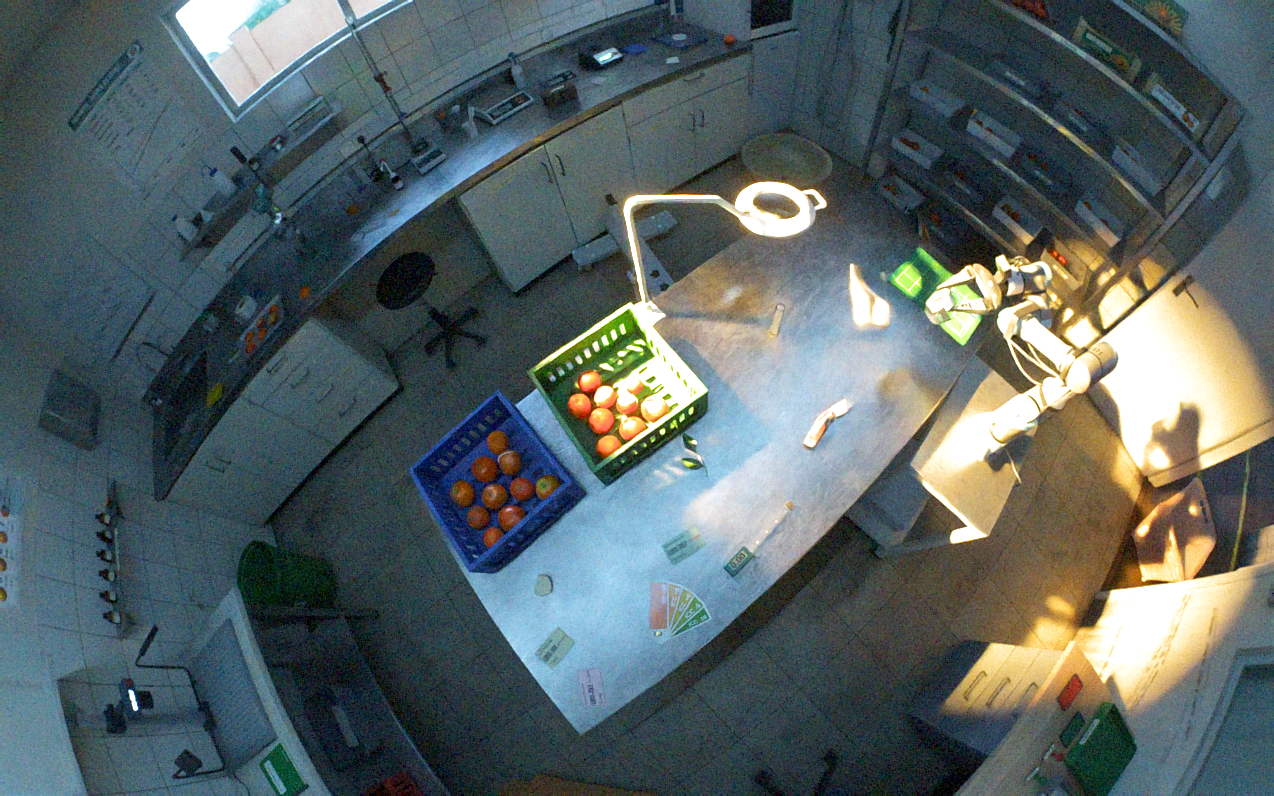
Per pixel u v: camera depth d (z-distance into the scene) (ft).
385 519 6.414
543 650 2.838
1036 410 2.599
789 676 5.018
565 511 3.229
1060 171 4.212
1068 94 3.380
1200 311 2.814
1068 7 2.286
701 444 3.320
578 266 7.596
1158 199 2.677
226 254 4.416
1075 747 2.099
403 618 5.759
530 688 5.262
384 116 4.973
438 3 4.097
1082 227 3.937
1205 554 3.200
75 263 2.065
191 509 4.570
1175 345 3.512
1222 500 4.162
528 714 5.110
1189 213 2.556
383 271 6.330
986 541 5.282
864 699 4.733
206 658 2.775
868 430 3.214
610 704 2.657
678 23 6.621
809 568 5.548
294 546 6.362
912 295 3.628
